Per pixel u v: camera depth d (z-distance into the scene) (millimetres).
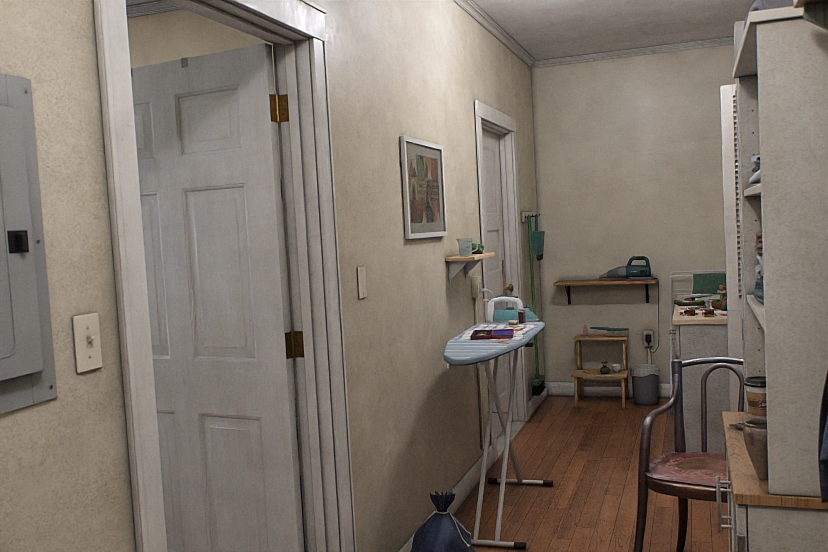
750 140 2334
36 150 1502
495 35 5098
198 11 2208
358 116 2978
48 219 1533
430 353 3694
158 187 2859
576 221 6222
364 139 3026
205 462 2875
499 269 5419
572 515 3802
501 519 3540
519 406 5602
